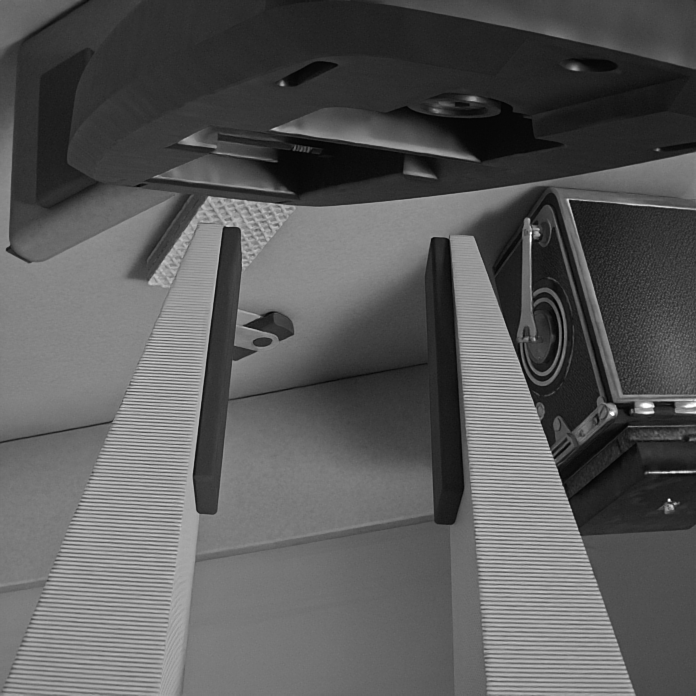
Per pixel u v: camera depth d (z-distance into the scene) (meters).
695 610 0.546
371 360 0.605
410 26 0.103
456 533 0.100
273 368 0.597
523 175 0.181
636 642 0.544
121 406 0.097
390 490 0.584
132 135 0.172
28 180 0.326
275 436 0.608
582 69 0.117
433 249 0.115
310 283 0.524
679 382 0.432
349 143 0.164
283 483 0.595
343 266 0.515
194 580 0.594
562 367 0.456
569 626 0.084
